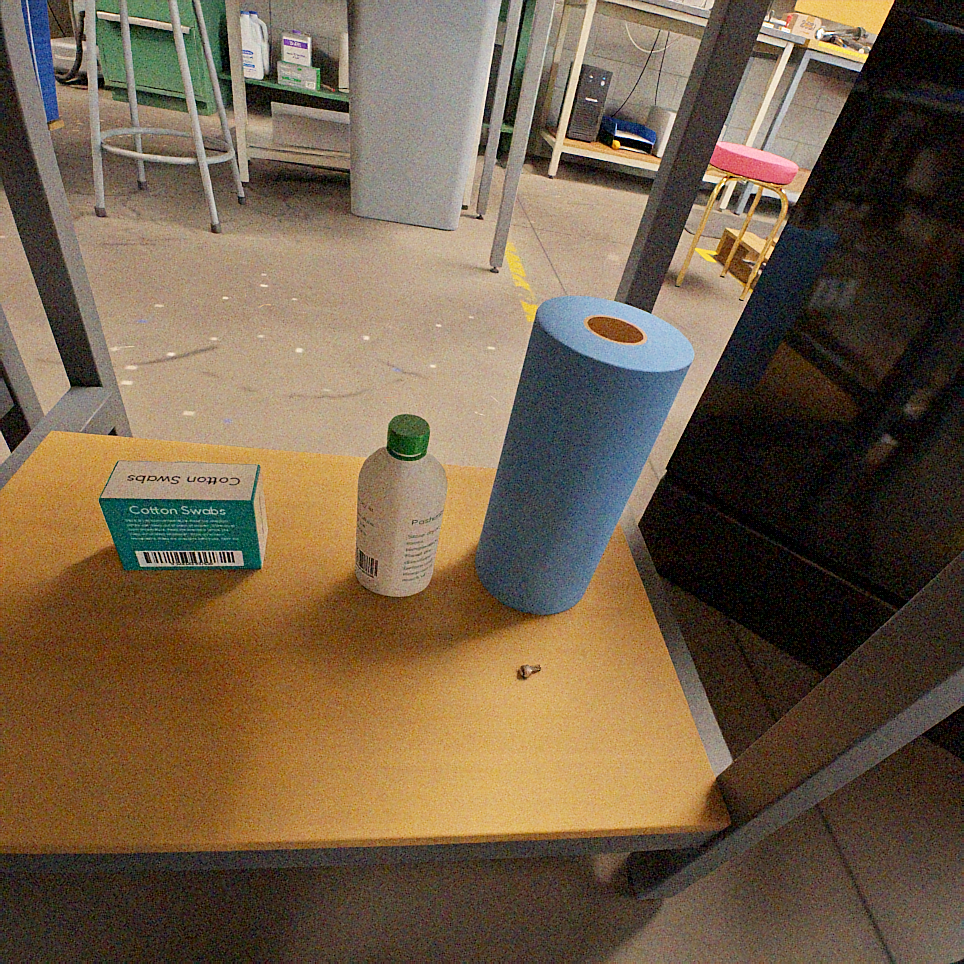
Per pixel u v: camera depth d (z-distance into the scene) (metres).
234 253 1.590
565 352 0.365
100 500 0.423
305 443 0.998
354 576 0.519
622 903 0.543
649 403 0.377
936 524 0.628
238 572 0.498
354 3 1.629
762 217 3.586
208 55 1.613
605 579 0.574
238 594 0.480
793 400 0.662
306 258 1.656
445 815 0.377
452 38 1.702
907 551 0.659
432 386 1.225
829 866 0.603
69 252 0.598
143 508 0.435
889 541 0.666
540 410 0.400
